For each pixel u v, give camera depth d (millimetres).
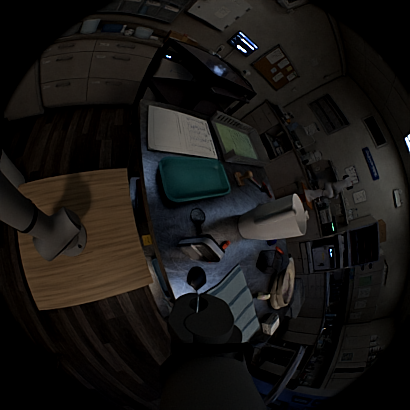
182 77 1042
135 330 732
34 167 474
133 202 917
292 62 1119
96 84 671
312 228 1892
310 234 1923
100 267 267
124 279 299
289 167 2088
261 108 2261
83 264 237
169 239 328
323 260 1740
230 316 105
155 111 389
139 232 891
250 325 398
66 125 710
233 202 515
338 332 1283
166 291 871
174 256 323
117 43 374
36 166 491
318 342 1162
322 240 2009
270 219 340
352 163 1558
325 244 1786
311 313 1774
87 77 529
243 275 442
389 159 881
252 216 438
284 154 2127
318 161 2104
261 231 406
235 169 584
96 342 459
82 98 711
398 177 772
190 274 326
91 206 292
